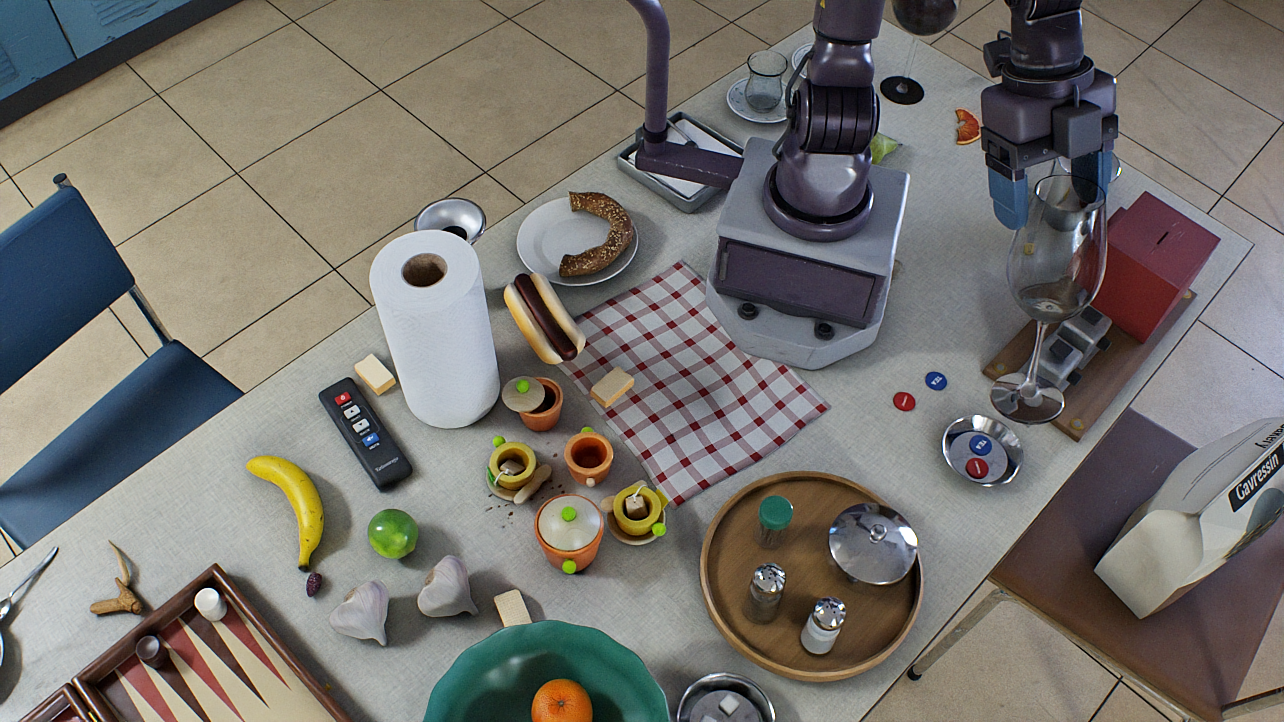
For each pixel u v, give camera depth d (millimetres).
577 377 1258
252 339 2193
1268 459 1225
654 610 1088
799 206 1140
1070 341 1263
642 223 1411
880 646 1044
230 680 1016
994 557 1132
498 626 1072
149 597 1073
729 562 1095
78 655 1030
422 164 2517
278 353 2173
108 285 1437
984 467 1193
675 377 1262
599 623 1077
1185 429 2121
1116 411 1251
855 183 1118
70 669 1021
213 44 2796
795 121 1070
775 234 1165
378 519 1083
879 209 1193
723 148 1471
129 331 2197
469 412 1195
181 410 1520
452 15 2879
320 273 2305
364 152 2539
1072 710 1764
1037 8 693
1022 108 725
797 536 1115
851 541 1036
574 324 1252
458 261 1067
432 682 1034
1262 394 2180
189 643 1037
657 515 1113
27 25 2431
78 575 1084
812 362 1258
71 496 1427
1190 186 2562
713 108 1555
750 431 1219
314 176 2487
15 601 1061
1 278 1291
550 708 972
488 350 1154
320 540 1122
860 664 1021
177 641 1037
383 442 1178
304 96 2663
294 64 2743
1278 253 2436
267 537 1121
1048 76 723
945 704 1770
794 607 1067
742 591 1076
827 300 1213
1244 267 2403
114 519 1126
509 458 1165
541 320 1260
